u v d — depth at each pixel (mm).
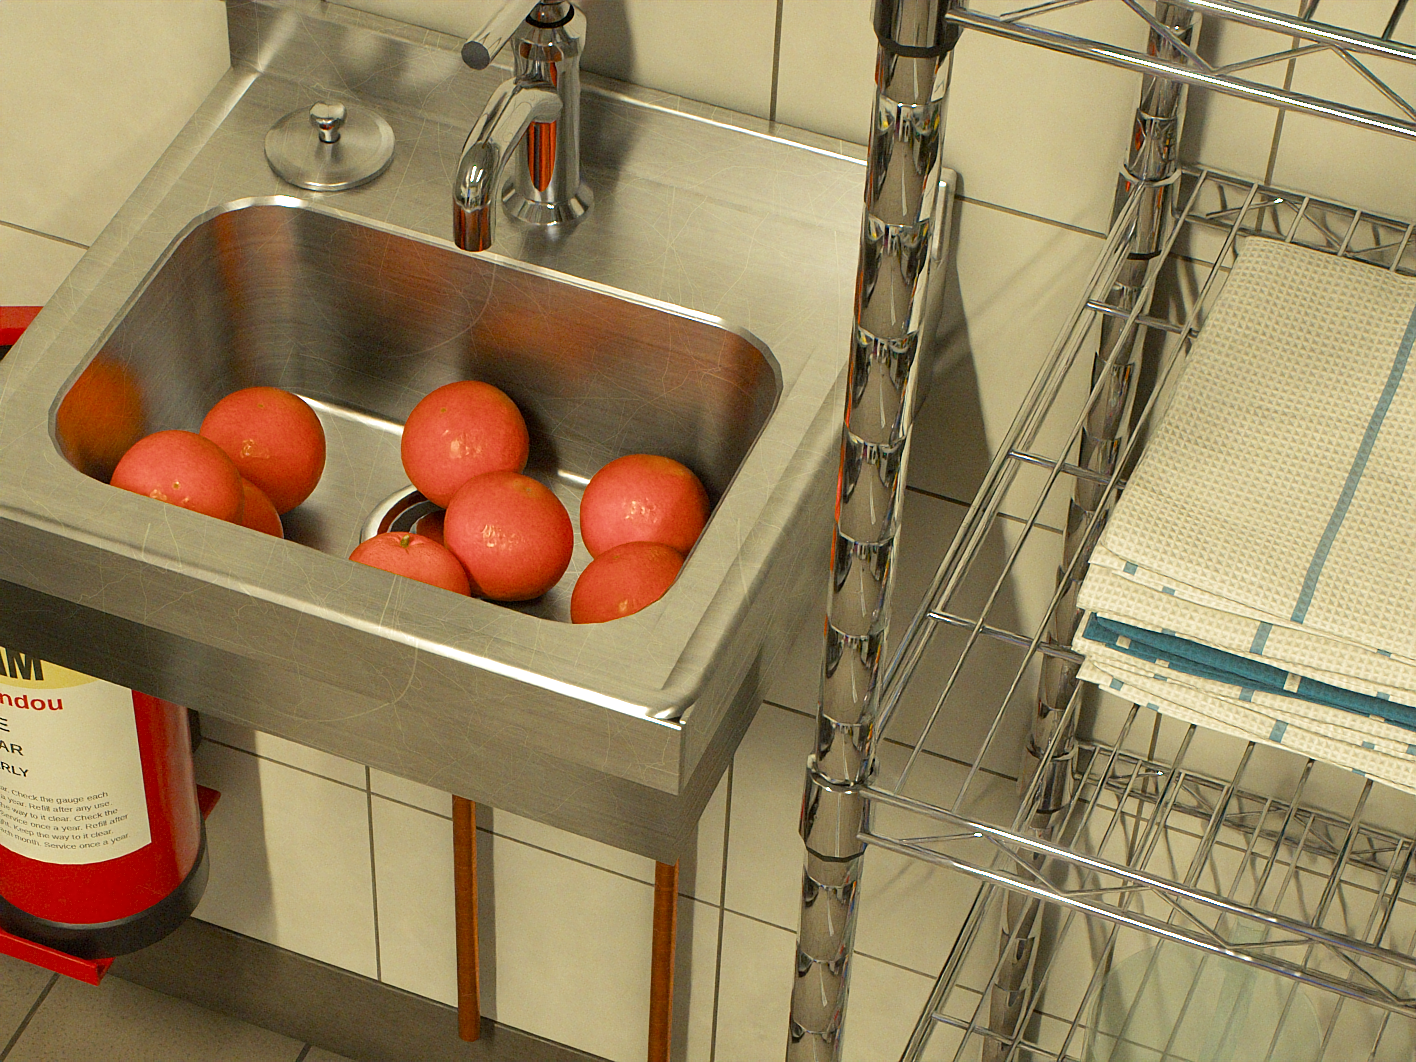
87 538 1659
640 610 1630
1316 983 1411
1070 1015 2201
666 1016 2327
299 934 2482
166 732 2185
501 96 1698
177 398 1833
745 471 1683
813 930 1515
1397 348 1485
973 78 1705
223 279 1832
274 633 1653
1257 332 1490
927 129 1180
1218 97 1656
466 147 1688
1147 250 1696
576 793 1652
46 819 2194
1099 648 1449
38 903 2265
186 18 1885
